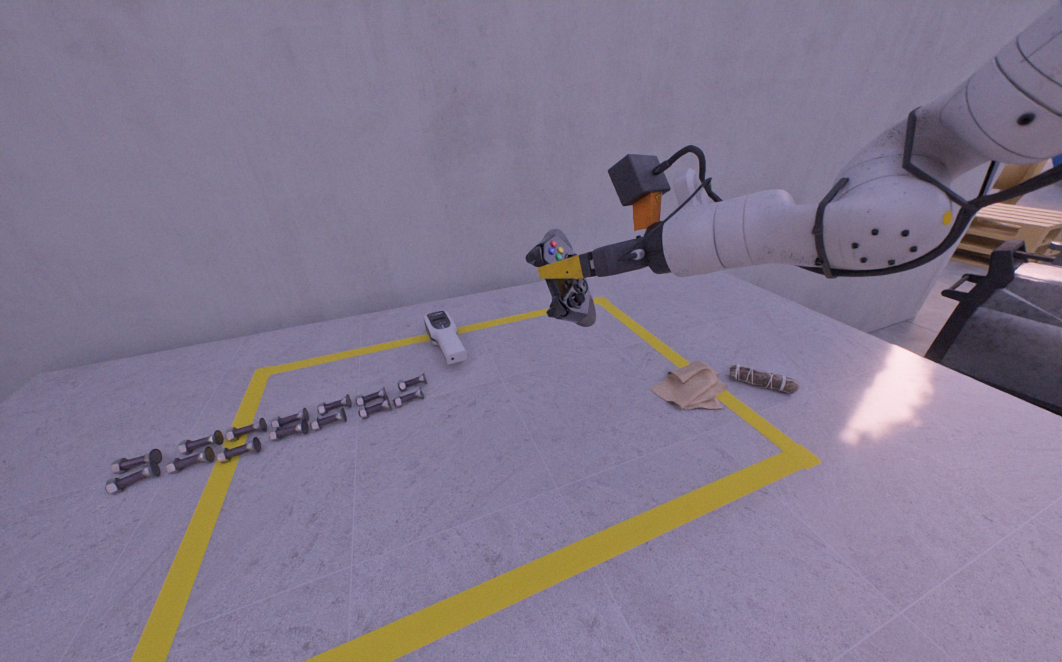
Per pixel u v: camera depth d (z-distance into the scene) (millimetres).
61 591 448
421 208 1044
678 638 392
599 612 414
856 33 1316
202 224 877
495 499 540
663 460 592
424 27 859
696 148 388
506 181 1098
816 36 1261
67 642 404
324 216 964
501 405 714
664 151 1250
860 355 824
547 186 1154
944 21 1444
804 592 426
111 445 652
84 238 811
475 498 542
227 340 957
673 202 1366
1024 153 210
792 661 373
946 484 541
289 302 1031
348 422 686
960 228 256
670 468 578
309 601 432
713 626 400
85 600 439
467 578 449
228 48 757
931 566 446
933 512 505
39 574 466
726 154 1353
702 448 610
